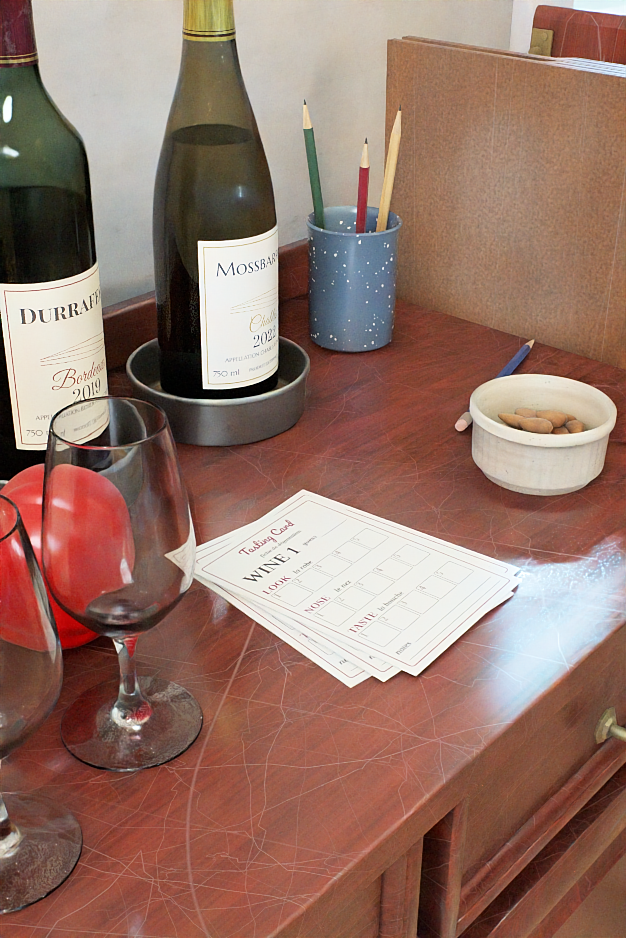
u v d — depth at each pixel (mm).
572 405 796
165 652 610
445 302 1079
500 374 893
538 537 710
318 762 542
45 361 680
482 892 650
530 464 737
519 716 572
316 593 653
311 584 660
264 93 1010
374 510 735
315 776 534
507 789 650
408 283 1099
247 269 771
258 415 799
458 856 606
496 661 607
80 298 677
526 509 738
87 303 684
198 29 721
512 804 663
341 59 1069
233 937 458
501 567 679
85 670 597
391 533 707
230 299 775
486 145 990
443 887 611
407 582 663
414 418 845
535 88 942
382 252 907
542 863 721
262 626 631
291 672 598
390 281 927
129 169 928
